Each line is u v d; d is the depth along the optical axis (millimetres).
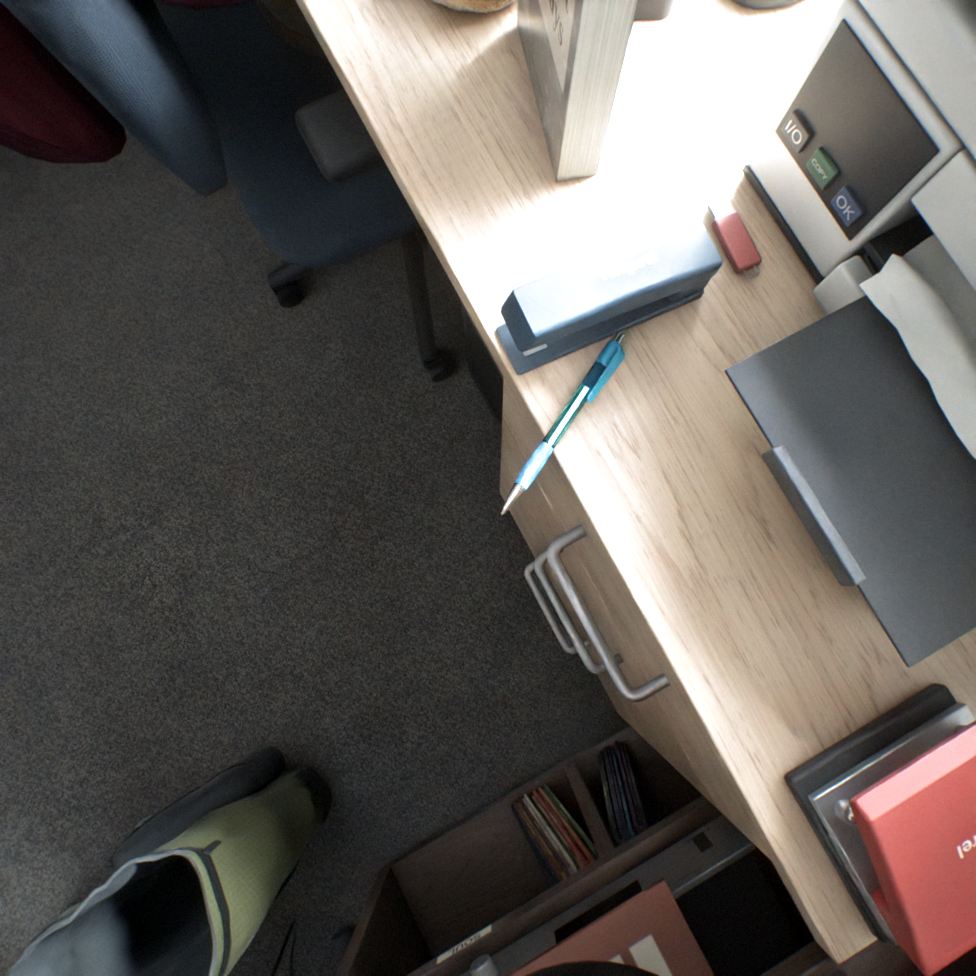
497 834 978
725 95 453
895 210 343
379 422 1167
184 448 1151
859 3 309
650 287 372
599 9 311
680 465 403
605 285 367
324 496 1139
